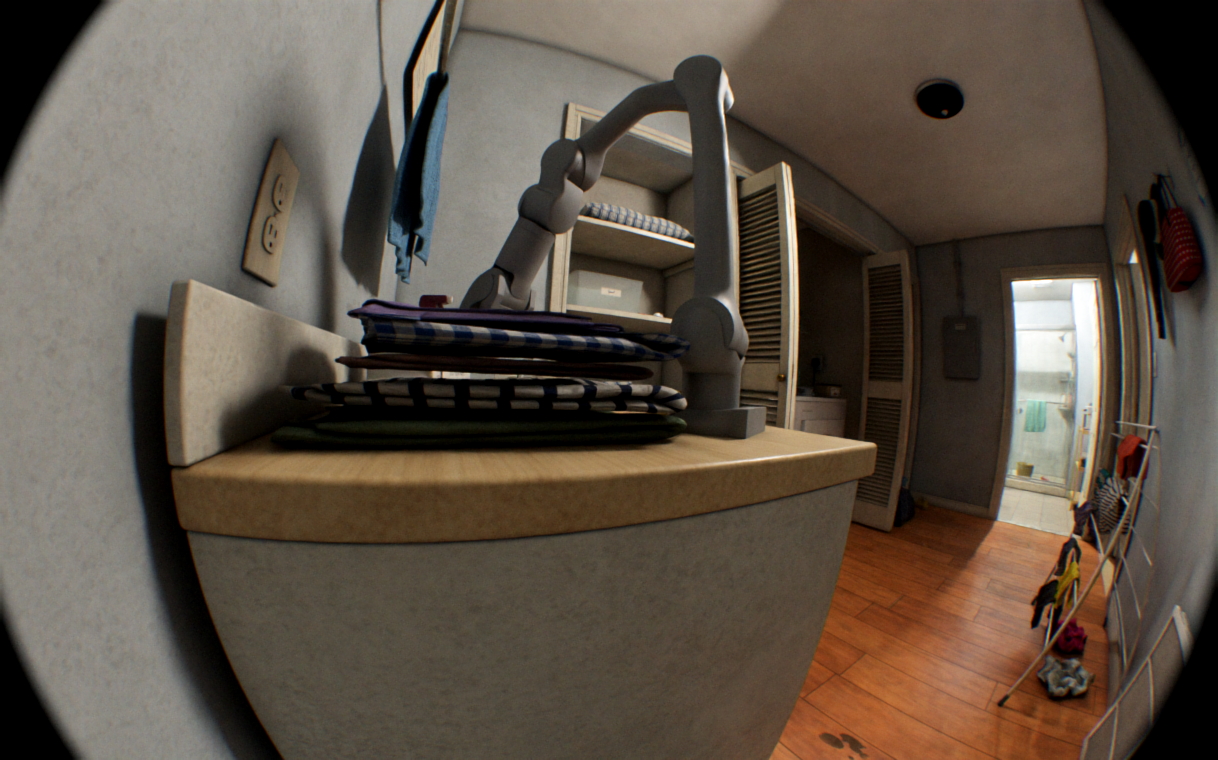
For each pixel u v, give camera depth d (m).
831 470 0.289
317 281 0.371
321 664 0.138
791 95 1.351
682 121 1.502
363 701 0.147
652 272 1.937
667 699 0.239
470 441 0.230
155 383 0.106
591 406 0.257
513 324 0.321
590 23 1.066
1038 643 0.617
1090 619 0.506
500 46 1.117
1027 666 0.550
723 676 0.264
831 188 2.026
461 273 1.177
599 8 0.979
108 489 0.064
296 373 0.259
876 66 0.962
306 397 0.193
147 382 0.099
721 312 0.348
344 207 0.422
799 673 0.323
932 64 0.788
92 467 0.055
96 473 0.057
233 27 0.069
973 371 2.197
